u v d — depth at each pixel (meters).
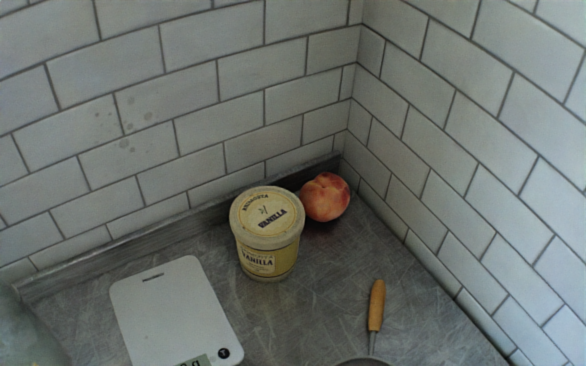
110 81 0.506
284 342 0.642
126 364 0.591
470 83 0.531
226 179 0.751
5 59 0.398
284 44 0.626
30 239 0.580
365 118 0.776
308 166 0.831
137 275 0.688
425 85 0.609
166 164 0.653
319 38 0.654
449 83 0.567
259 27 0.581
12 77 0.419
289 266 0.702
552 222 0.484
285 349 0.633
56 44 0.429
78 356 0.588
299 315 0.676
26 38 0.400
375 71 0.699
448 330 0.661
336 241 0.784
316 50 0.668
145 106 0.563
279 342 0.641
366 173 0.842
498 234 0.583
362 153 0.828
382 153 0.770
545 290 0.525
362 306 0.692
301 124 0.765
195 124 0.634
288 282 0.719
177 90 0.577
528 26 0.416
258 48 0.608
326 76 0.719
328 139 0.835
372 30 0.666
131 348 0.594
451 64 0.548
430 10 0.539
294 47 0.640
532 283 0.545
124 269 0.713
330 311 0.684
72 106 0.497
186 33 0.525
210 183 0.736
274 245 0.623
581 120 0.401
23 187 0.519
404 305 0.694
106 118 0.538
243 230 0.633
